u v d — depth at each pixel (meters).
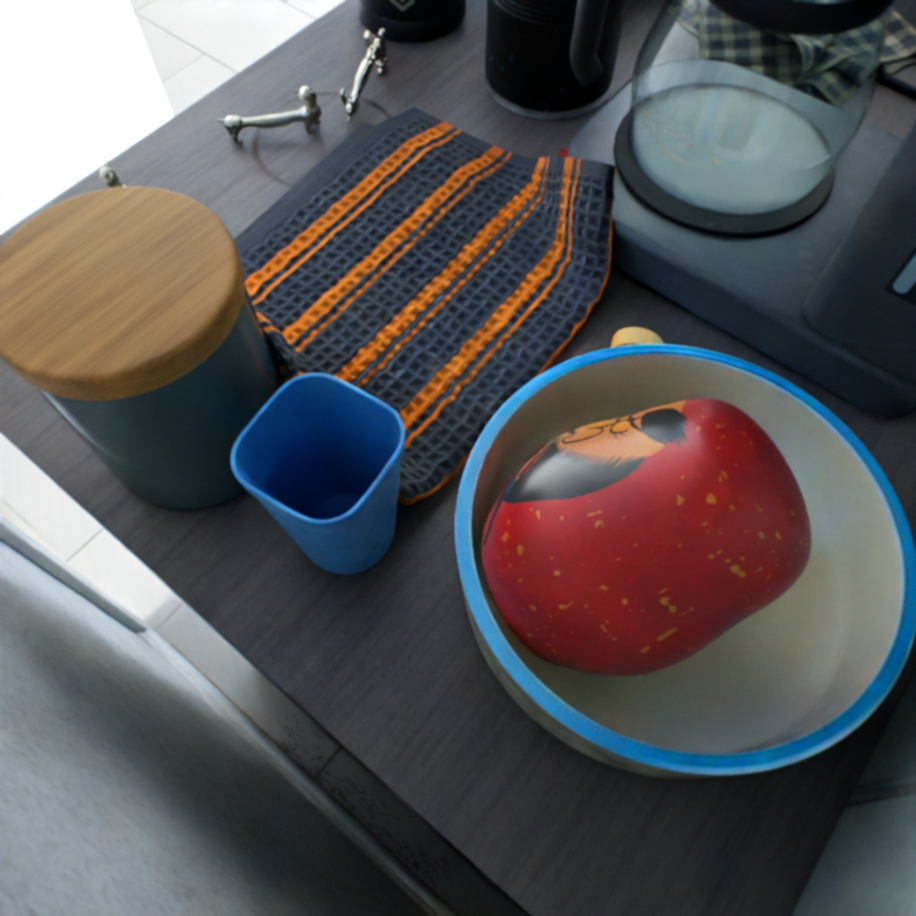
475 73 0.592
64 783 0.298
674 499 0.266
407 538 0.406
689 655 0.300
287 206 0.508
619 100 0.513
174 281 0.319
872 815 0.309
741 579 0.266
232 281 0.321
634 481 0.275
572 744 0.328
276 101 0.577
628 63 0.598
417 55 0.603
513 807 0.344
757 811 0.343
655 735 0.344
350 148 0.534
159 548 0.404
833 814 0.342
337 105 0.575
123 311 0.311
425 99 0.578
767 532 0.263
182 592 0.392
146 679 0.790
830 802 0.344
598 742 0.293
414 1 0.580
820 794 0.346
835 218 0.460
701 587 0.269
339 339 0.455
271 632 0.382
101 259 0.325
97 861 0.255
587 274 0.469
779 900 0.326
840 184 0.474
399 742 0.357
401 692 0.368
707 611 0.276
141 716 0.571
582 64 0.456
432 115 0.569
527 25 0.508
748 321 0.441
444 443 0.420
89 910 0.219
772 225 0.453
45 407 0.446
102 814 0.302
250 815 0.573
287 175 0.539
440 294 0.471
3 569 0.664
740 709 0.350
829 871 0.312
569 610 0.285
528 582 0.294
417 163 0.527
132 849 0.294
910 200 0.330
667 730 0.346
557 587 0.285
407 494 0.389
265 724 1.228
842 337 0.406
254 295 0.471
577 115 0.567
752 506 0.262
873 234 0.353
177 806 0.413
